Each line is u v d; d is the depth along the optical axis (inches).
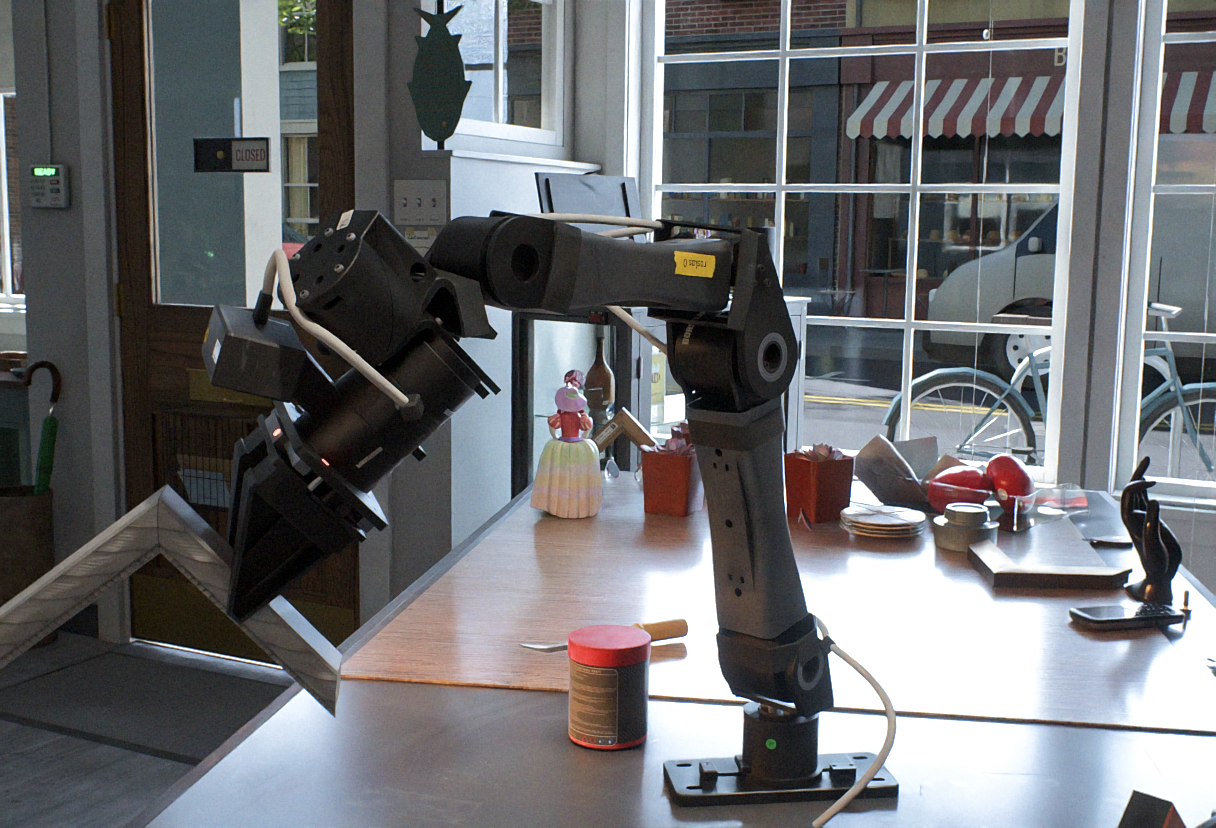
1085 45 143.35
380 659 57.42
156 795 124.48
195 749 134.76
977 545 76.29
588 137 170.47
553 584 69.83
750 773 44.63
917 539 81.31
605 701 47.81
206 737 137.88
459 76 138.48
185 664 161.18
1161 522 69.34
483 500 151.10
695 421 41.49
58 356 168.19
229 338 29.37
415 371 31.40
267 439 31.67
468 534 148.79
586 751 48.10
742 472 41.14
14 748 134.93
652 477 86.91
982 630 62.98
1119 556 78.41
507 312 152.83
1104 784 45.94
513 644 59.76
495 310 150.49
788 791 44.01
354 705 52.30
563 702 52.99
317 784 44.91
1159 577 68.31
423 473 146.43
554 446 85.52
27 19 164.00
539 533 81.30
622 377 131.60
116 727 140.20
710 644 60.21
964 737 50.00
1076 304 146.72
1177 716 52.15
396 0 141.12
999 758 48.06
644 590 68.96
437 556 146.87
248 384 29.85
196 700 148.43
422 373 31.42
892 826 42.44
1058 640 61.63
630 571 72.70
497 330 151.18
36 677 155.44
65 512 170.77
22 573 164.22
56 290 167.05
